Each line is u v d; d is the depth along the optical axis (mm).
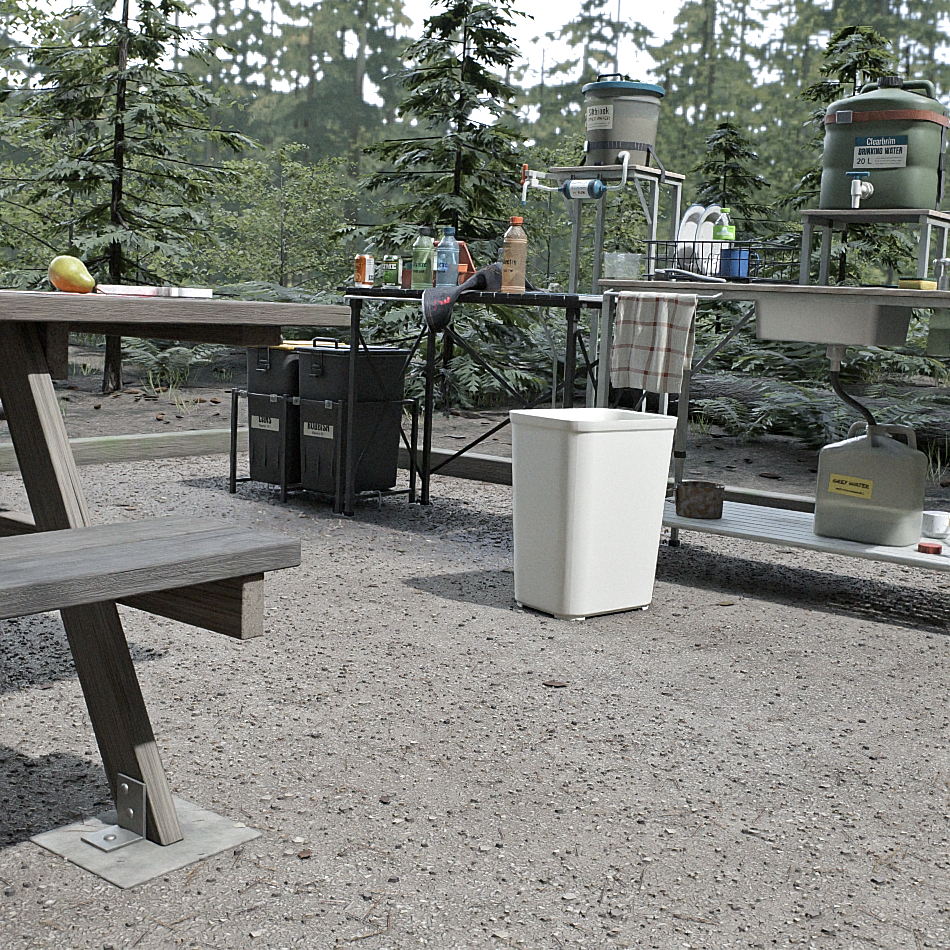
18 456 1899
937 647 3048
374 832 1848
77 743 2149
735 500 4793
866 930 1611
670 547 4195
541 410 3325
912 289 3155
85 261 8128
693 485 3820
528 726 2347
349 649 2806
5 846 1740
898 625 3253
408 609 3194
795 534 3513
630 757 2207
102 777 2005
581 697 2536
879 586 3724
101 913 1567
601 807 1979
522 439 3190
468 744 2237
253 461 4869
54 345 1906
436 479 5531
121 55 8138
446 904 1636
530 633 3014
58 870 1677
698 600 3439
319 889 1661
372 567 3673
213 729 2252
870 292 3219
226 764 2087
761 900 1684
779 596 3532
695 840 1870
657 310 3555
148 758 1786
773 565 3969
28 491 1890
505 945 1537
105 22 7628
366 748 2193
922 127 3461
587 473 3080
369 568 3657
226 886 1656
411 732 2285
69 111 8127
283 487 4716
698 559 4012
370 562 3741
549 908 1637
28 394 1870
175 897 1619
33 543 1612
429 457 4793
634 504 3199
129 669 1815
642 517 3226
